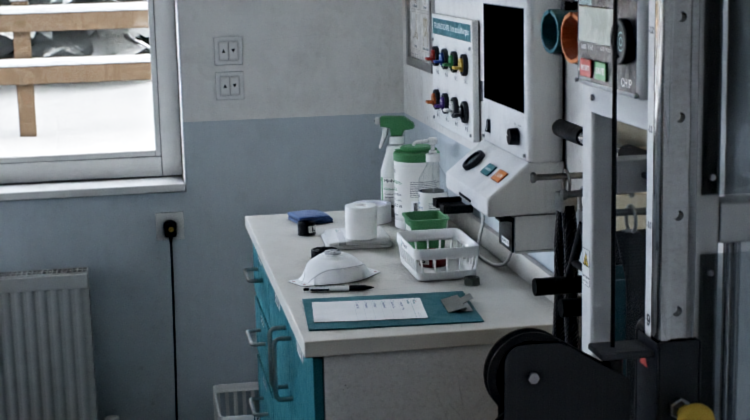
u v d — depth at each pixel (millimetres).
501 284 2808
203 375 4117
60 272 3922
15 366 3917
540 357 1409
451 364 2494
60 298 3906
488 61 2796
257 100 4003
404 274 2915
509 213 2569
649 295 1439
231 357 4123
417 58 3835
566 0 2300
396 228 3399
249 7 3952
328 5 3991
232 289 4087
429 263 2948
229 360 4123
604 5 1623
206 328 4094
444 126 3479
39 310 3897
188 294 4066
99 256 4000
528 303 2654
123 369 4071
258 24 3965
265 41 3977
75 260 3990
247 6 3951
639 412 1475
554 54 2325
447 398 2504
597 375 1424
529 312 2588
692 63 1376
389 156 3523
